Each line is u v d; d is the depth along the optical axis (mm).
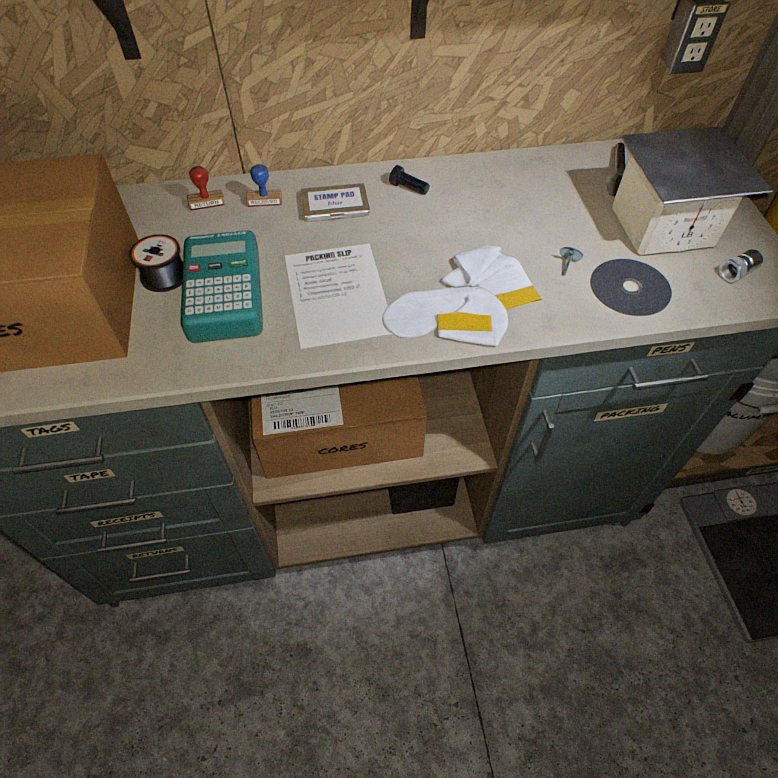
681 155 944
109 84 964
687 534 1708
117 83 965
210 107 1020
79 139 1027
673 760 1396
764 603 1556
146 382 851
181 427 951
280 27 938
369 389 1206
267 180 1035
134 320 916
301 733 1421
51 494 1047
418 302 931
